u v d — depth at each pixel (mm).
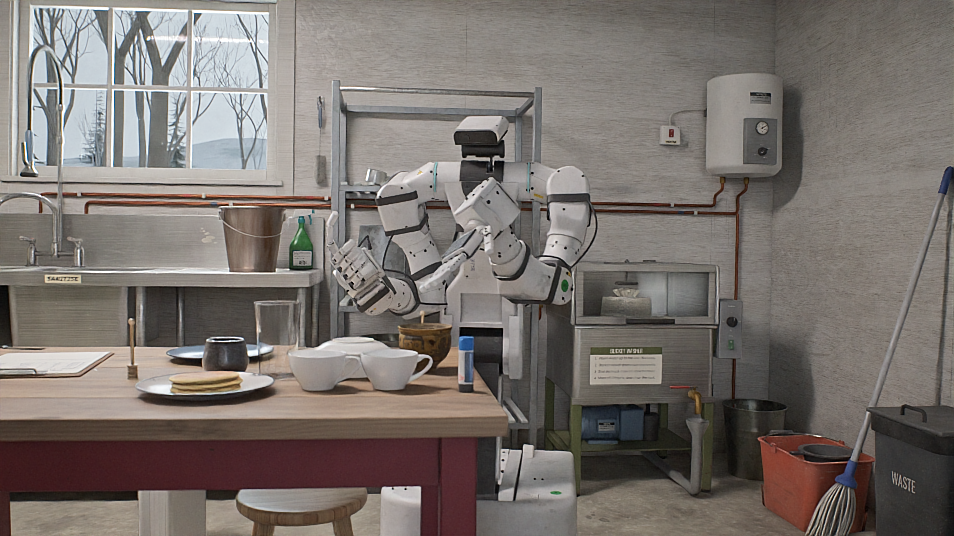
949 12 2572
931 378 2657
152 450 1130
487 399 1259
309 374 1294
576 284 3093
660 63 3724
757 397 3832
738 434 3374
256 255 3047
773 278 3798
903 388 2806
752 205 3799
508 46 3636
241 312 3530
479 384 1396
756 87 3410
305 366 1290
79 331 2873
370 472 1168
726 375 3810
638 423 3359
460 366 1318
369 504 2993
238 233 3026
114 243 3434
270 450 1150
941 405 2604
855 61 3119
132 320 1389
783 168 3707
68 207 3427
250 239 3030
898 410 2370
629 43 3703
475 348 2021
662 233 3750
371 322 3600
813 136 3439
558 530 1901
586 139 3692
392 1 3567
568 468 2202
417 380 1429
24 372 1395
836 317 3248
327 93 3545
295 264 3418
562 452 2374
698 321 3157
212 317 3515
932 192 2662
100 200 3442
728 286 3797
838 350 3230
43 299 2850
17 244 3385
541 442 3711
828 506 2534
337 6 3538
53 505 2893
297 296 2950
